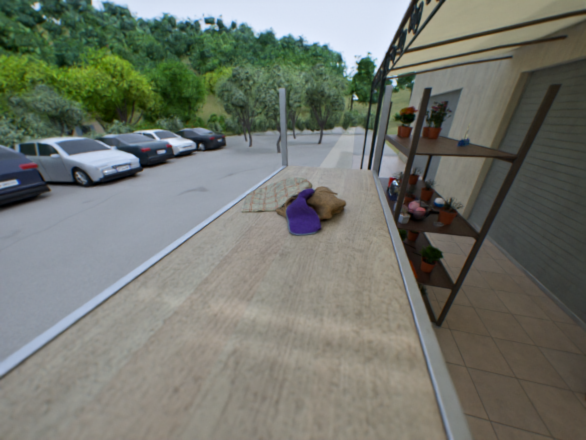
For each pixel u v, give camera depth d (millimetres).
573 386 1509
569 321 1983
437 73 5948
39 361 259
